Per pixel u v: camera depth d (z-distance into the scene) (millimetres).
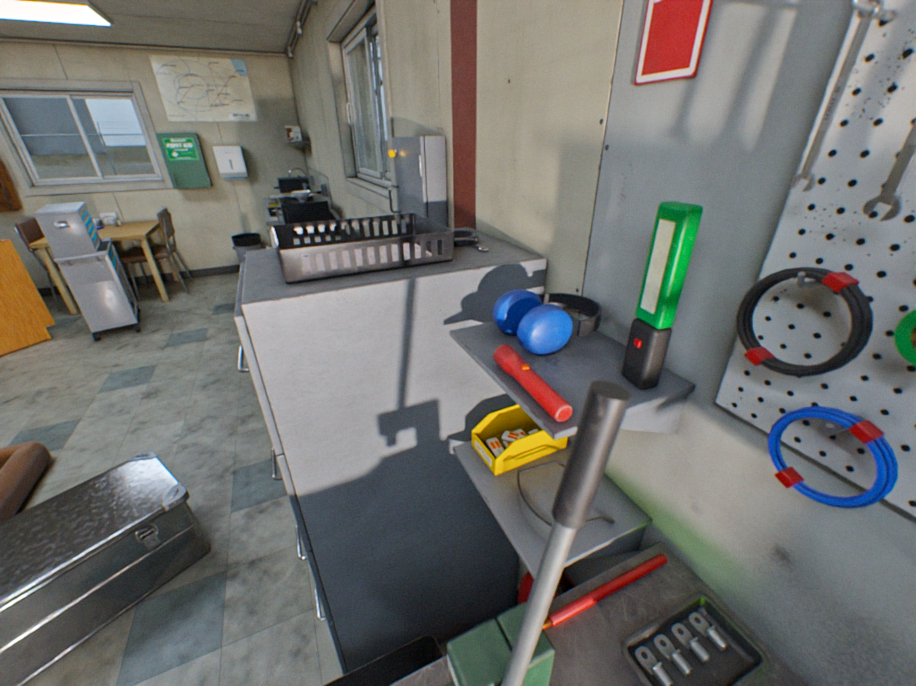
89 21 3096
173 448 2256
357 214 2711
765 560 551
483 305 838
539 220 861
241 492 1966
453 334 758
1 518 1753
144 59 4074
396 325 772
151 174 4570
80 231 3195
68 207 3255
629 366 592
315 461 829
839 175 382
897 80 336
